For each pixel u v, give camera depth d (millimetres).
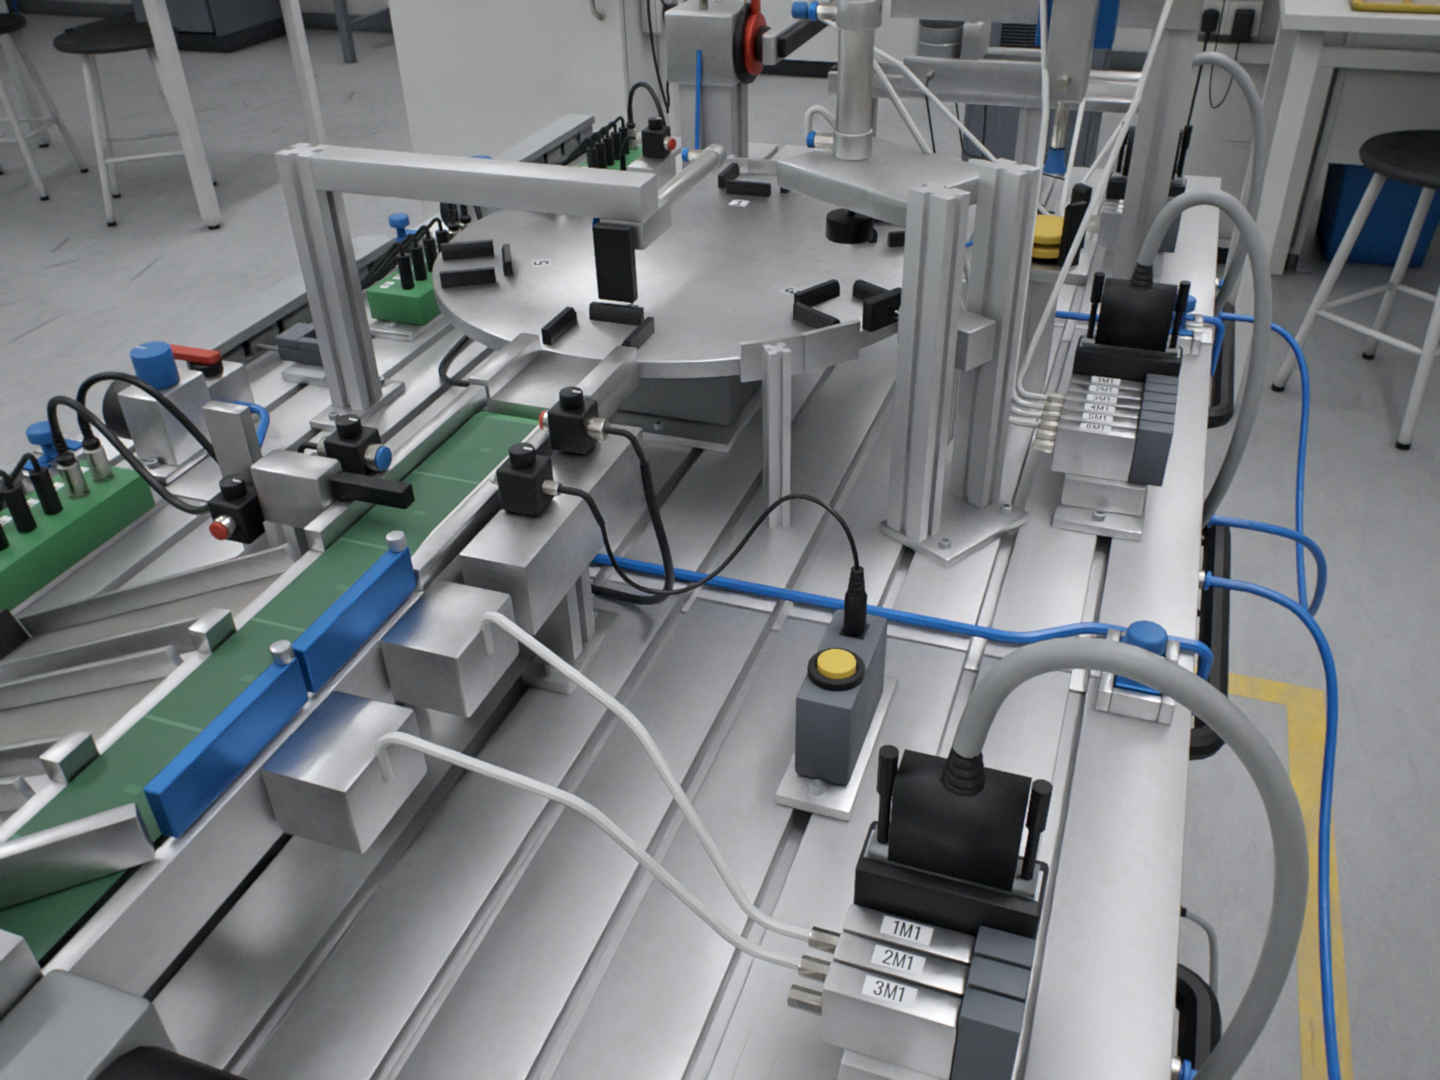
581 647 584
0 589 614
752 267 742
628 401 783
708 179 891
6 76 5288
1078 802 502
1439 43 2676
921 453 626
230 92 4934
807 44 4774
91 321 2990
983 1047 360
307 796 390
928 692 562
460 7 2679
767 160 893
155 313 3022
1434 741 1650
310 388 844
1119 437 653
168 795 358
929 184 567
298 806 395
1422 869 1468
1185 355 851
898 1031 370
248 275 3222
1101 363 710
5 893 343
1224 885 1456
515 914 462
